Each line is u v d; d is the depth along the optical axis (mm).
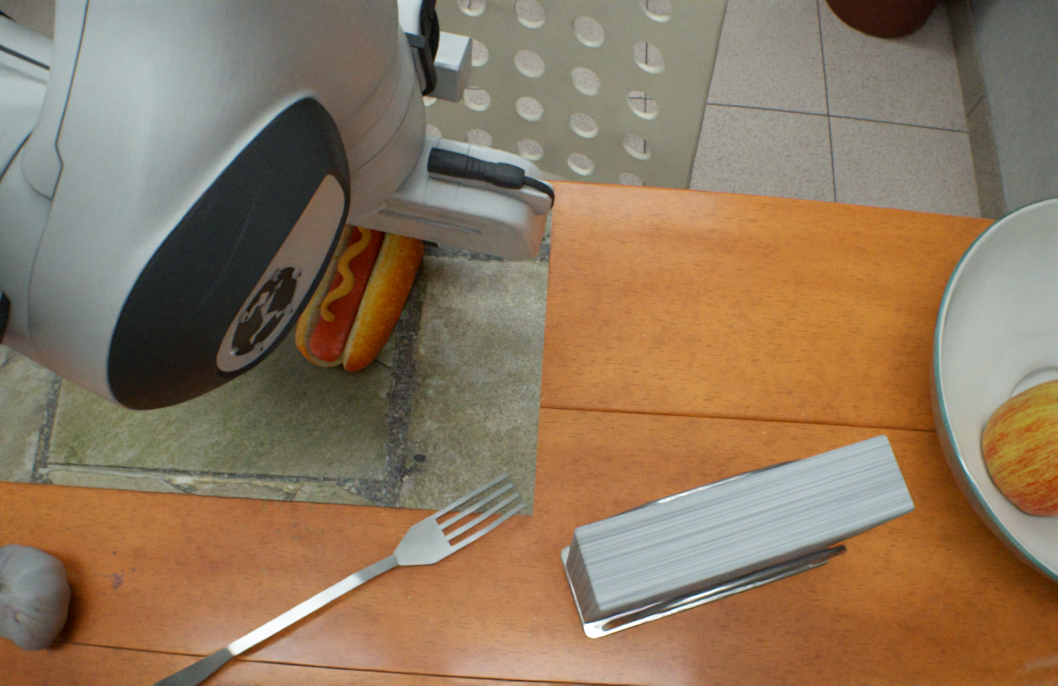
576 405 496
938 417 422
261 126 216
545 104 699
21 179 199
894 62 1472
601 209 531
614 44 617
